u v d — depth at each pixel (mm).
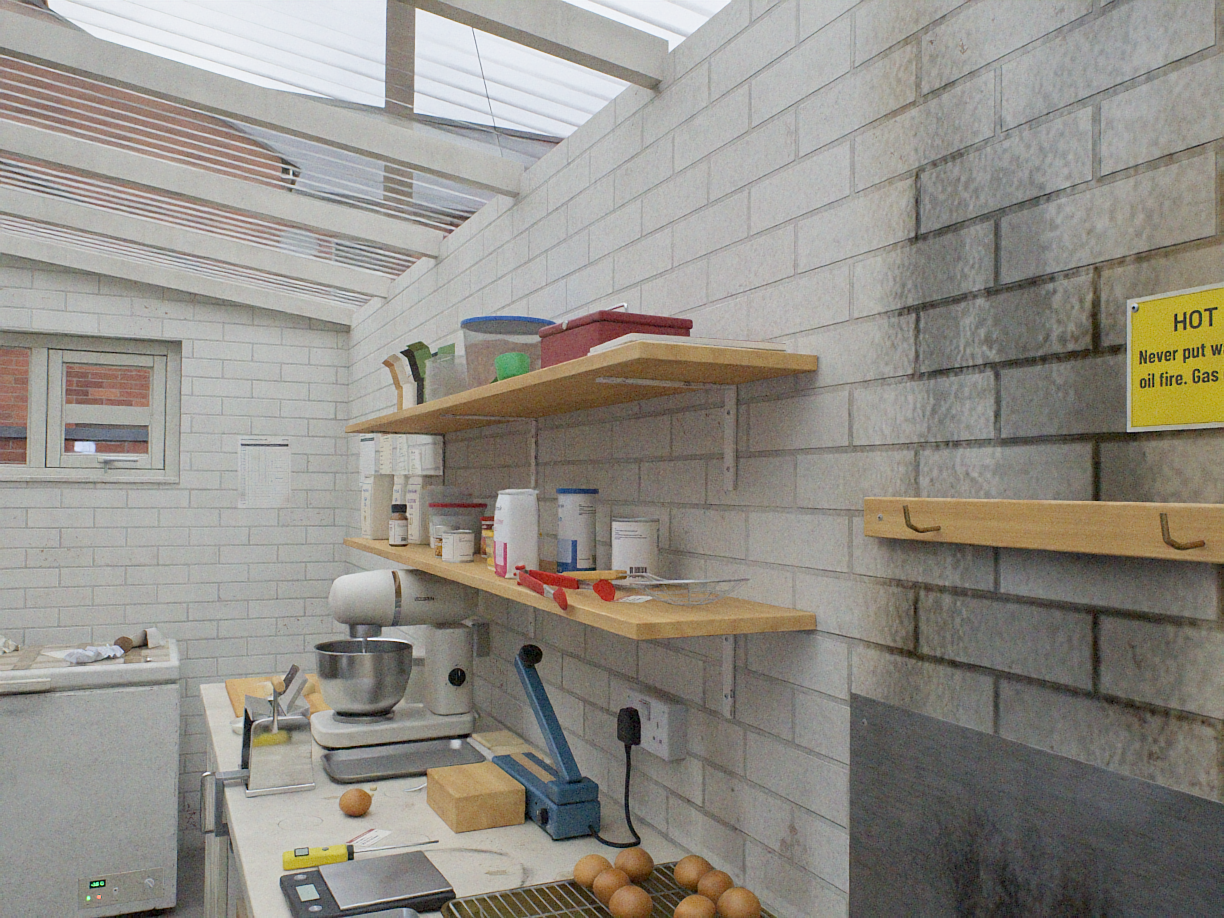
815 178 1251
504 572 1633
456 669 2189
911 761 1055
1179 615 798
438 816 1663
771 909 1308
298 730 1789
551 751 1626
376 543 2588
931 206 1062
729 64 1445
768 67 1352
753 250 1377
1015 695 947
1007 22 971
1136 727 831
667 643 1584
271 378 4107
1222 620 766
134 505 3886
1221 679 766
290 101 2064
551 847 1525
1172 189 810
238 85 2022
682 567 1544
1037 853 904
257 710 1790
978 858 967
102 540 3838
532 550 1640
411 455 3169
